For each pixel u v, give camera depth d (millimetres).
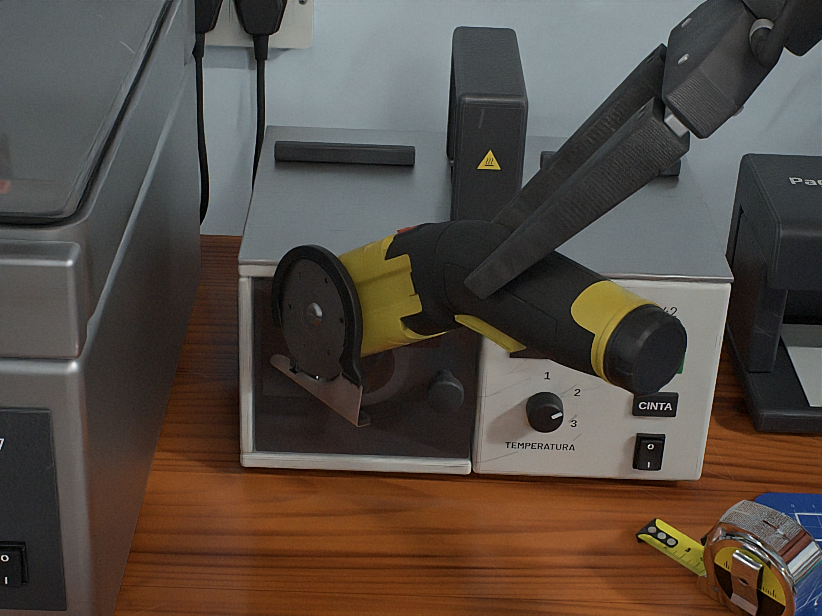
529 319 702
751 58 637
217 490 929
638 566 881
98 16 928
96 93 817
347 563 872
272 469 950
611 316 671
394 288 778
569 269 699
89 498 725
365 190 955
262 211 923
